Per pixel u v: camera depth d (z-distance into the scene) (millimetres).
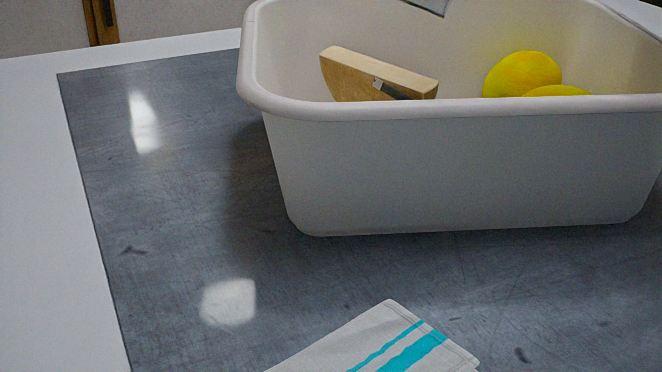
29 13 1662
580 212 544
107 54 935
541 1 725
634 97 467
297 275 500
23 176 635
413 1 541
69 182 626
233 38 996
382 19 722
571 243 537
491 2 724
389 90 642
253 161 655
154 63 894
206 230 552
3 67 891
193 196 598
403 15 722
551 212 541
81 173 634
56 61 910
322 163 491
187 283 492
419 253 525
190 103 778
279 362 424
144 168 643
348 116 450
